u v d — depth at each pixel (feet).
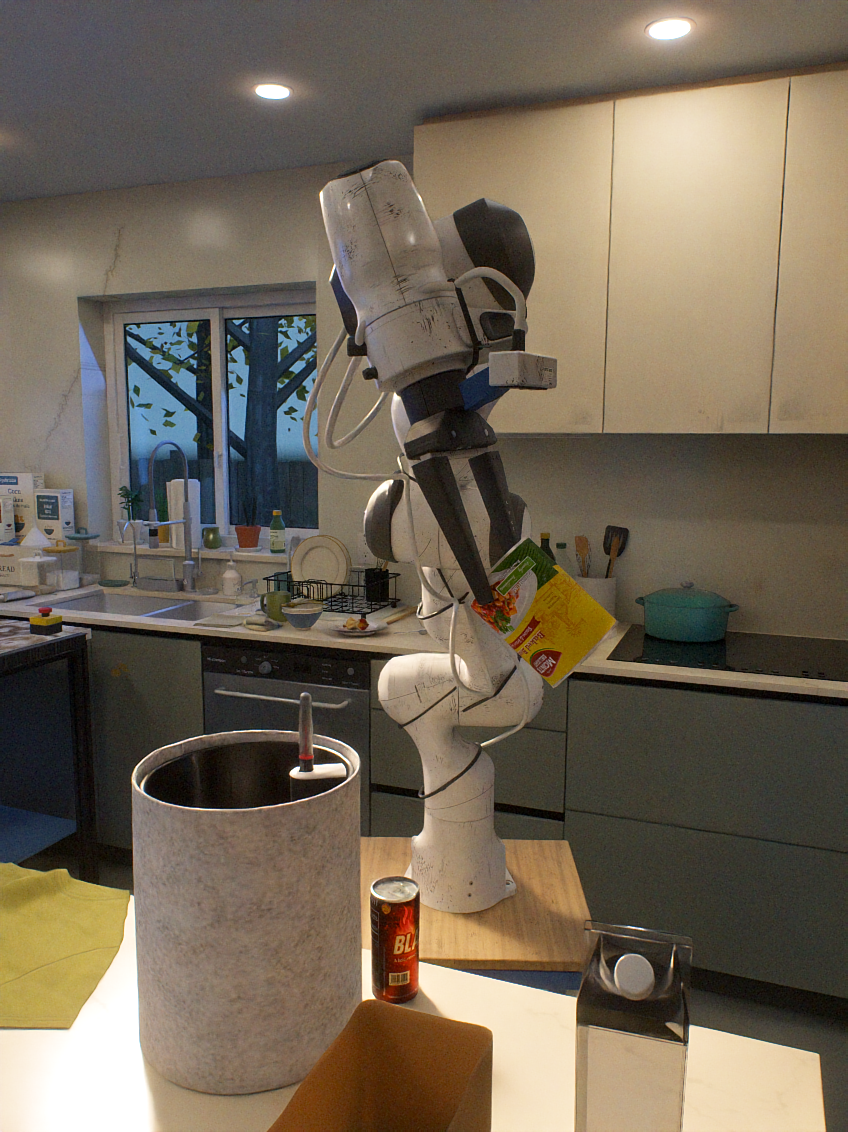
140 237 11.370
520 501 3.647
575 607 2.267
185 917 2.589
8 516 11.978
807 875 7.435
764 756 7.433
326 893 2.696
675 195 7.917
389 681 4.383
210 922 2.572
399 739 8.660
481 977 3.250
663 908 7.924
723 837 7.647
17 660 8.415
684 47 7.242
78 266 11.778
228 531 12.236
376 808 8.857
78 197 11.632
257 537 11.561
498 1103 2.630
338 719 8.880
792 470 8.953
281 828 2.569
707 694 7.536
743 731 7.468
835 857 7.335
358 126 9.097
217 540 11.736
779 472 8.999
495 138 8.422
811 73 7.581
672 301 8.044
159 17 6.784
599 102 8.044
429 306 2.264
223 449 11.985
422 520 3.620
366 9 6.639
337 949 2.762
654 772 7.790
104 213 11.519
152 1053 2.742
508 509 2.522
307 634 9.037
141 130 9.252
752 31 6.955
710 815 7.662
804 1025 7.622
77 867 10.367
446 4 6.556
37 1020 2.982
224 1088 2.641
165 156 10.091
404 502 3.662
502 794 8.343
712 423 8.059
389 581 10.742
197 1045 2.634
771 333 7.783
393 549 3.707
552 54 7.387
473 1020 3.008
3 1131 2.512
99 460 12.425
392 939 3.045
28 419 12.429
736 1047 2.881
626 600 9.734
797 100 7.474
